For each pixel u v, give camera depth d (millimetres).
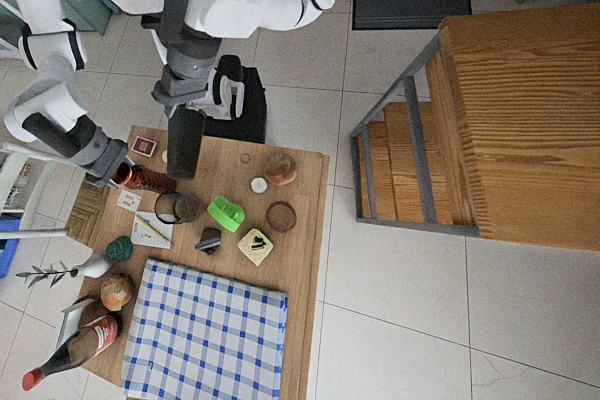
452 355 1118
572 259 1116
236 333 701
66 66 576
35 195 1134
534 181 470
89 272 771
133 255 851
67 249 1735
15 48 2025
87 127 490
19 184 2009
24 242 1836
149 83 1992
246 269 754
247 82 1587
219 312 726
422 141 753
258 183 810
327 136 1533
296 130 1591
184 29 406
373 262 1289
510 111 513
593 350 1022
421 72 1511
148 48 2105
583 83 497
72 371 1489
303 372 668
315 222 748
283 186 799
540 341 1066
